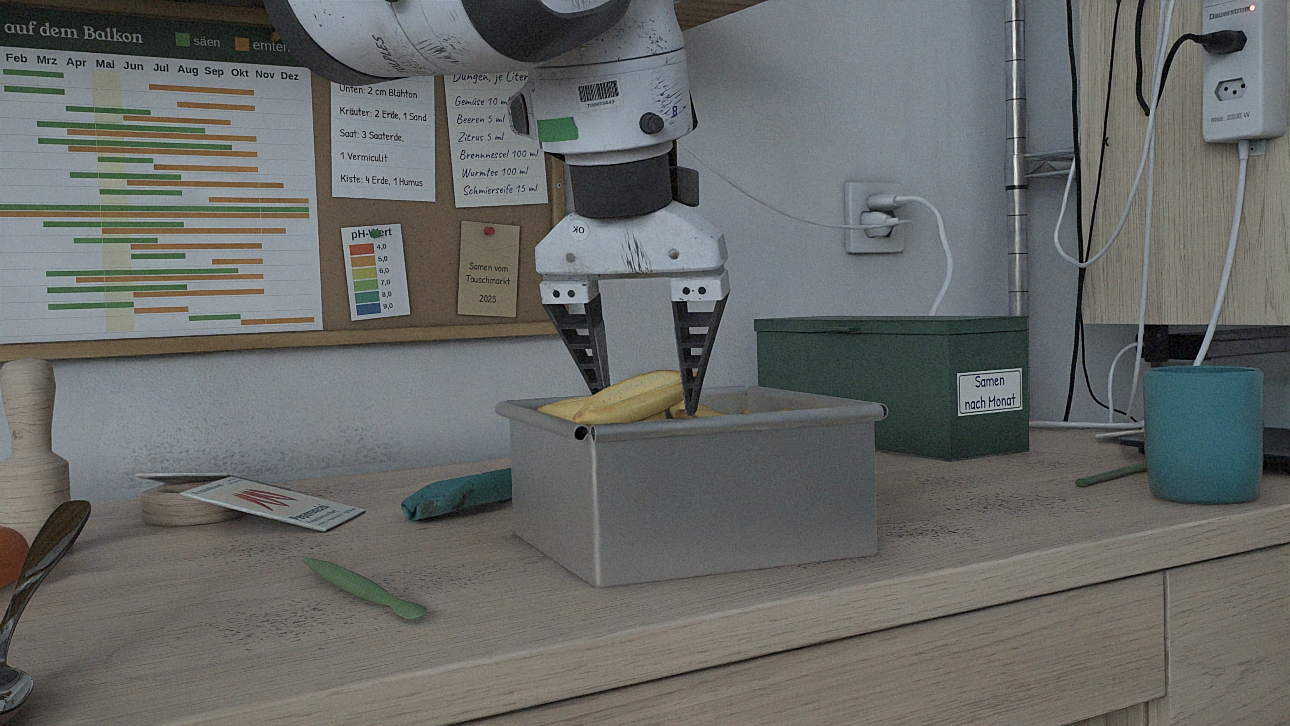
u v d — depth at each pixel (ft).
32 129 3.521
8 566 2.453
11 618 1.883
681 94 2.232
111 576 2.590
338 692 1.795
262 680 1.842
